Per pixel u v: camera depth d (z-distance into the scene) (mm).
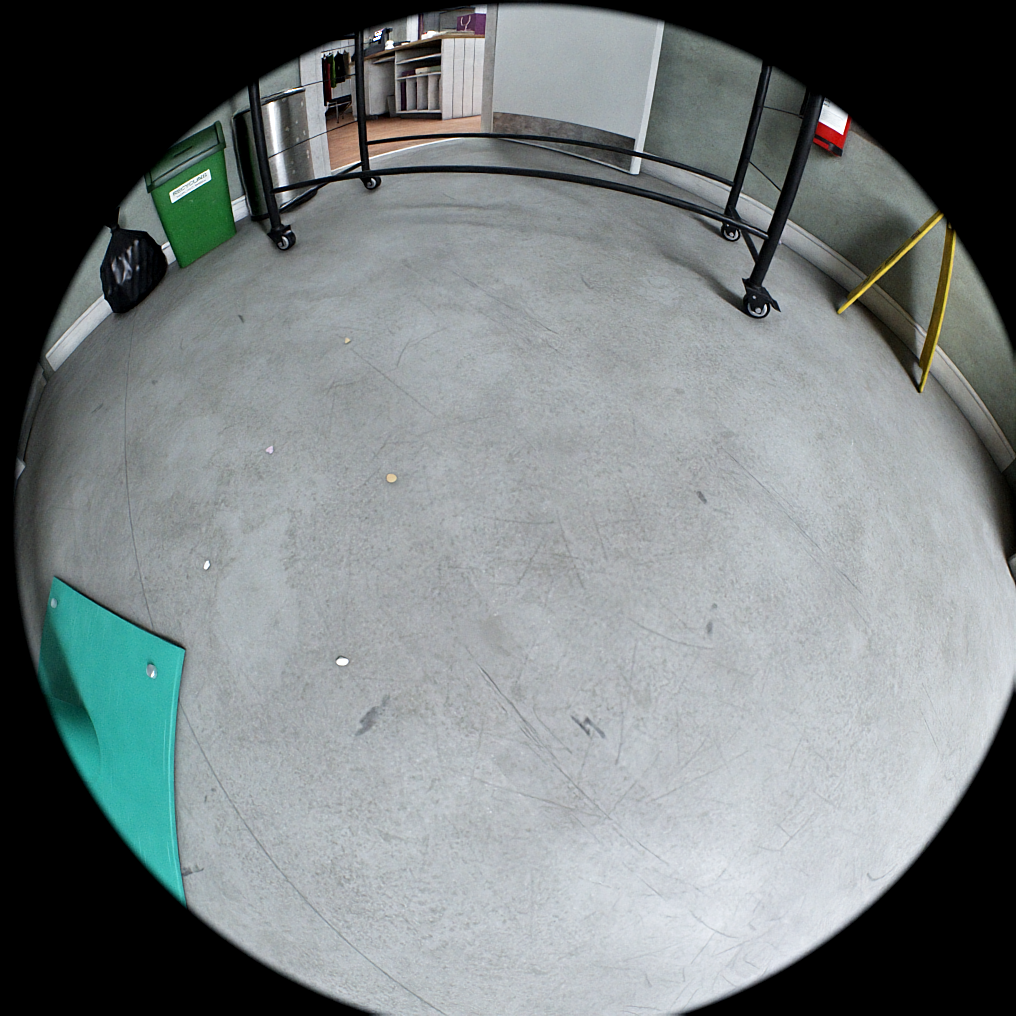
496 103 1326
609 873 326
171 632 406
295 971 196
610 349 667
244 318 706
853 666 436
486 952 266
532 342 663
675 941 269
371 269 776
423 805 357
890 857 269
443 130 1756
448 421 577
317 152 1082
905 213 584
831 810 339
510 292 732
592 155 1295
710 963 239
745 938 254
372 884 301
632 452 569
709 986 213
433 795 364
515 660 438
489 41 983
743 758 388
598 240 876
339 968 219
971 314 580
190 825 283
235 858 278
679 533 517
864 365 771
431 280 748
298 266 805
